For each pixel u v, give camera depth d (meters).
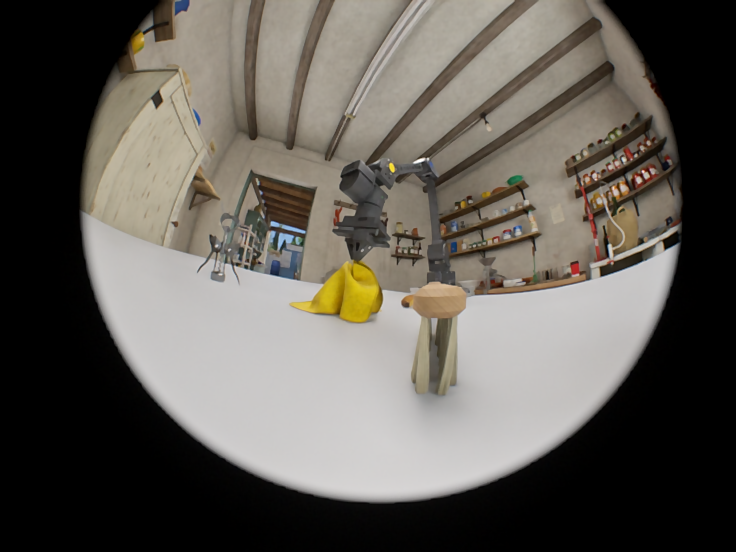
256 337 0.100
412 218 2.868
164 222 0.436
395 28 0.798
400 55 1.189
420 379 0.061
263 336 0.107
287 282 0.790
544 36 0.617
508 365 0.067
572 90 0.901
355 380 0.073
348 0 0.720
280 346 0.099
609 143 0.645
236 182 1.754
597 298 0.102
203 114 1.009
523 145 1.845
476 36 0.885
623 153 0.565
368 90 1.266
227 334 0.082
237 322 0.114
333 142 2.146
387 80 1.440
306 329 0.160
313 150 2.432
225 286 0.251
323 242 2.077
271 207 5.016
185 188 0.595
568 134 1.224
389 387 0.067
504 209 1.909
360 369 0.088
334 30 0.963
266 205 4.951
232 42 0.810
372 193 0.396
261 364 0.064
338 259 2.088
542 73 0.960
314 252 1.980
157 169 0.343
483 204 2.245
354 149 2.408
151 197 0.328
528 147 1.771
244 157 1.895
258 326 0.126
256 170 1.952
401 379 0.076
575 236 1.074
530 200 1.675
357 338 0.158
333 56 1.197
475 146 2.143
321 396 0.051
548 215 1.424
